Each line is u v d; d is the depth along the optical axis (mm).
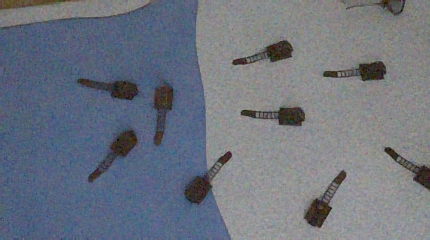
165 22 768
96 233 677
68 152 710
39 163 706
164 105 723
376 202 684
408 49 749
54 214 685
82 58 753
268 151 707
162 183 695
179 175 698
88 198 691
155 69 746
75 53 755
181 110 726
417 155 702
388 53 748
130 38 761
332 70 741
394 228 673
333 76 738
